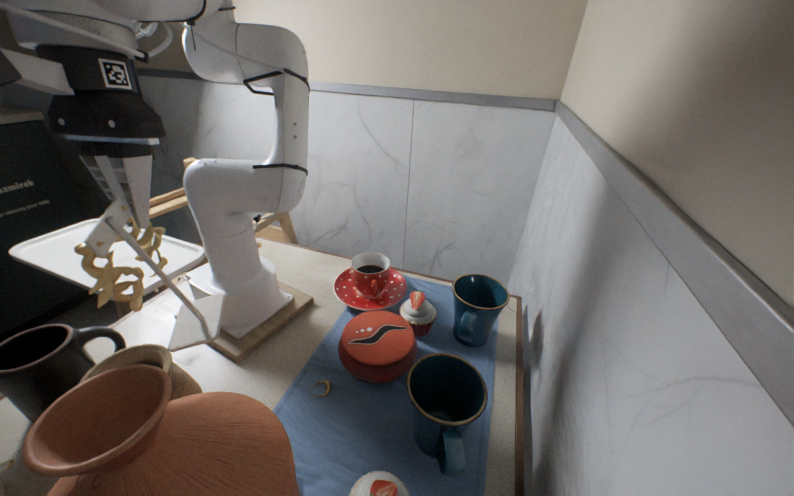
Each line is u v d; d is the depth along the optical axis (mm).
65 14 235
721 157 184
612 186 319
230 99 1158
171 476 218
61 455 189
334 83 1001
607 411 252
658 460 183
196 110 1230
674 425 176
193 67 464
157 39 1137
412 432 432
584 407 295
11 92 1529
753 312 133
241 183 449
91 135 284
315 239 1349
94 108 271
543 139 894
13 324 1384
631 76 354
